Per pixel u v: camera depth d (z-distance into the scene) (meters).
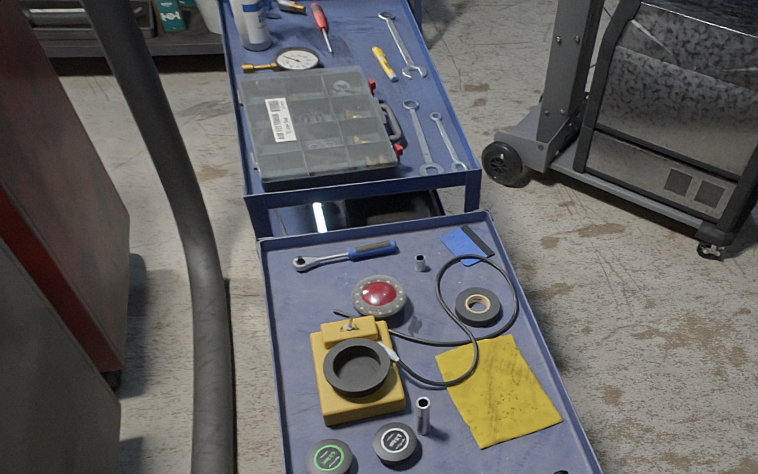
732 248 2.591
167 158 1.998
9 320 1.295
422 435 1.060
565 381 2.138
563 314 2.320
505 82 3.236
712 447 2.024
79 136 1.930
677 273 2.486
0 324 1.260
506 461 1.041
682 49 2.123
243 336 2.168
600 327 2.294
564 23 2.306
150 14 2.926
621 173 2.521
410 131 1.524
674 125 2.284
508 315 1.232
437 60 3.316
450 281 1.278
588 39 2.403
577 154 2.562
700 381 2.177
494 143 2.631
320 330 1.181
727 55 2.071
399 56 1.718
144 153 2.704
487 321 1.202
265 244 1.280
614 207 2.705
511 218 2.623
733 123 2.177
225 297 2.202
